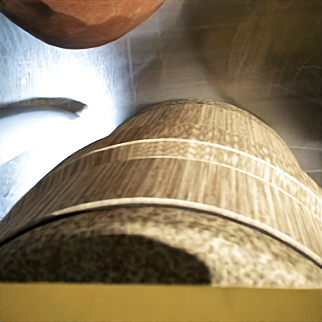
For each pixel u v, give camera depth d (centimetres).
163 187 10.7
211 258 9.1
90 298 5.1
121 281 9.3
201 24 22.3
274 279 9.0
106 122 23.3
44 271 9.3
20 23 19.2
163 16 22.3
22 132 22.6
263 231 10.0
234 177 12.0
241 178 12.1
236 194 11.0
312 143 22.8
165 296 5.2
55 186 12.9
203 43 22.4
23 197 14.0
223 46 22.4
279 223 10.4
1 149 22.8
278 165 13.7
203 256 9.1
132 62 22.8
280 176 13.2
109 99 23.1
